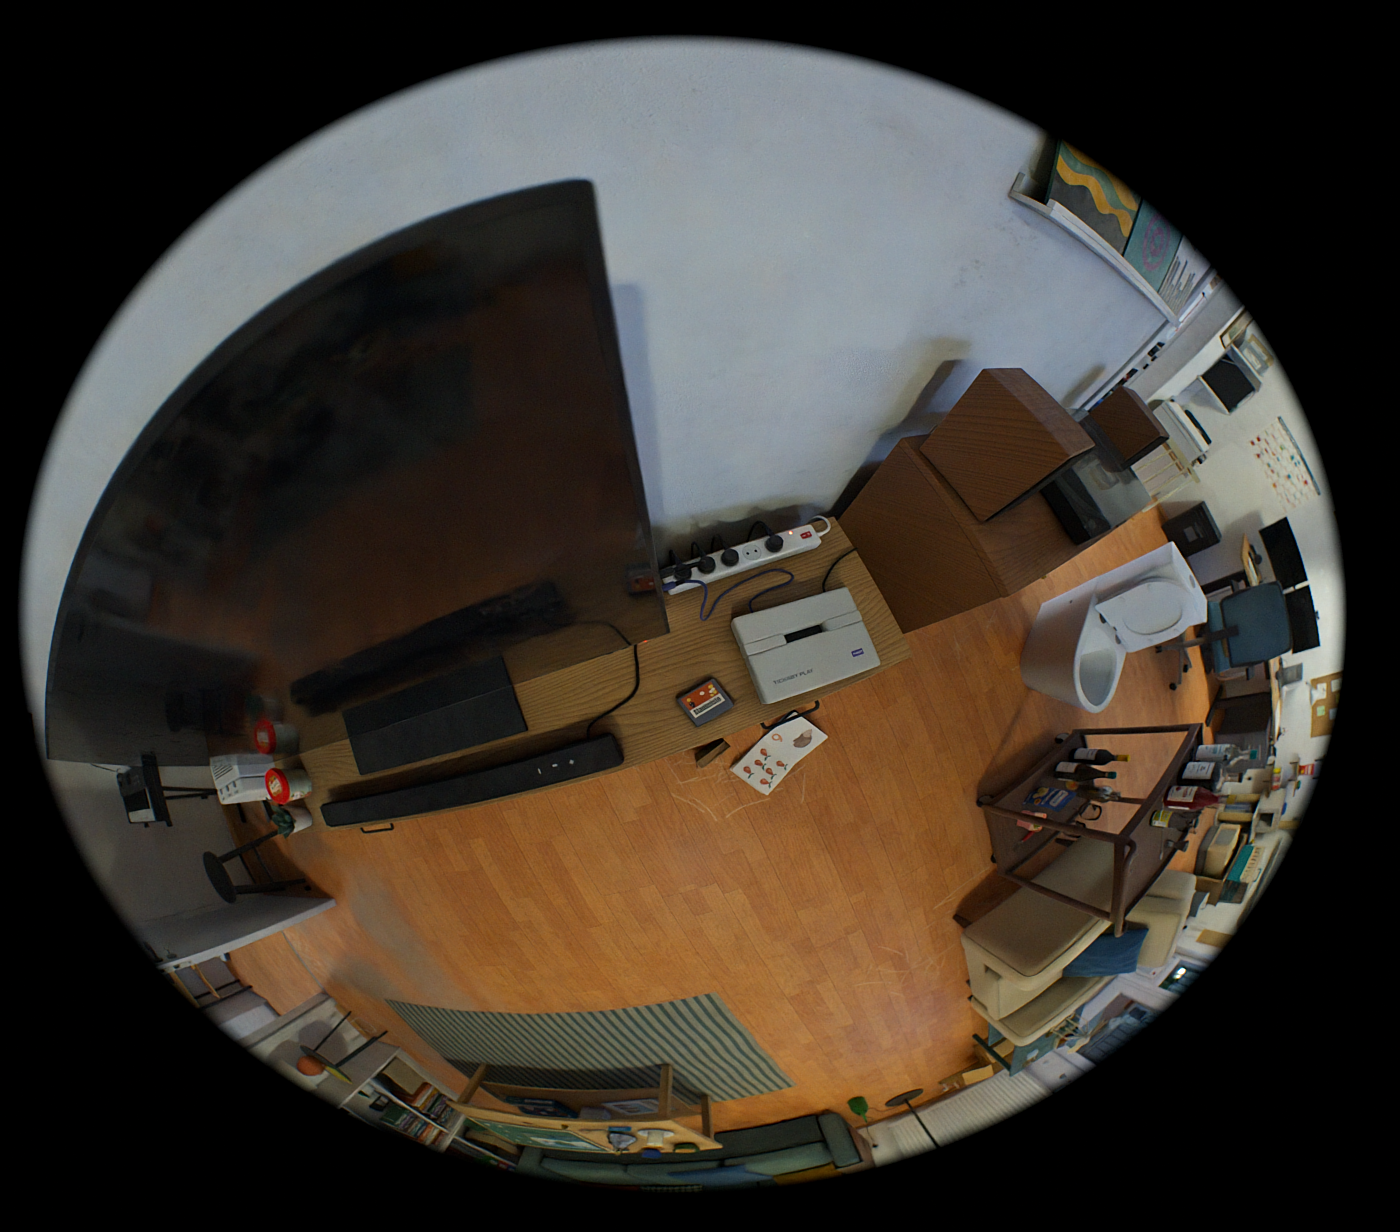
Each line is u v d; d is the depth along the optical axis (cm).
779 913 99.3
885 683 122.4
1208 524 100.1
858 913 97.6
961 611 68.6
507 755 73.6
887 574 90.3
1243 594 55.2
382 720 59.9
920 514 69.4
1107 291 21.4
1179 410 65.0
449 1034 67.7
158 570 7.6
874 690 121.8
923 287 31.1
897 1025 72.3
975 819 106.0
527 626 40.5
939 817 107.5
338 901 91.2
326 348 6.4
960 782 111.0
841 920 97.0
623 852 107.2
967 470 53.9
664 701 77.1
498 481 17.4
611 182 14.1
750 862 105.9
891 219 19.7
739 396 50.5
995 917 74.8
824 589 81.8
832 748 116.7
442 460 14.3
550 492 20.1
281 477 9.8
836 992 84.6
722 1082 62.9
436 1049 60.2
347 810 62.7
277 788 57.6
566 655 60.9
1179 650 112.5
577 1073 64.1
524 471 17.5
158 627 9.9
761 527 107.0
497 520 20.6
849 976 87.3
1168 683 115.3
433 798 65.1
